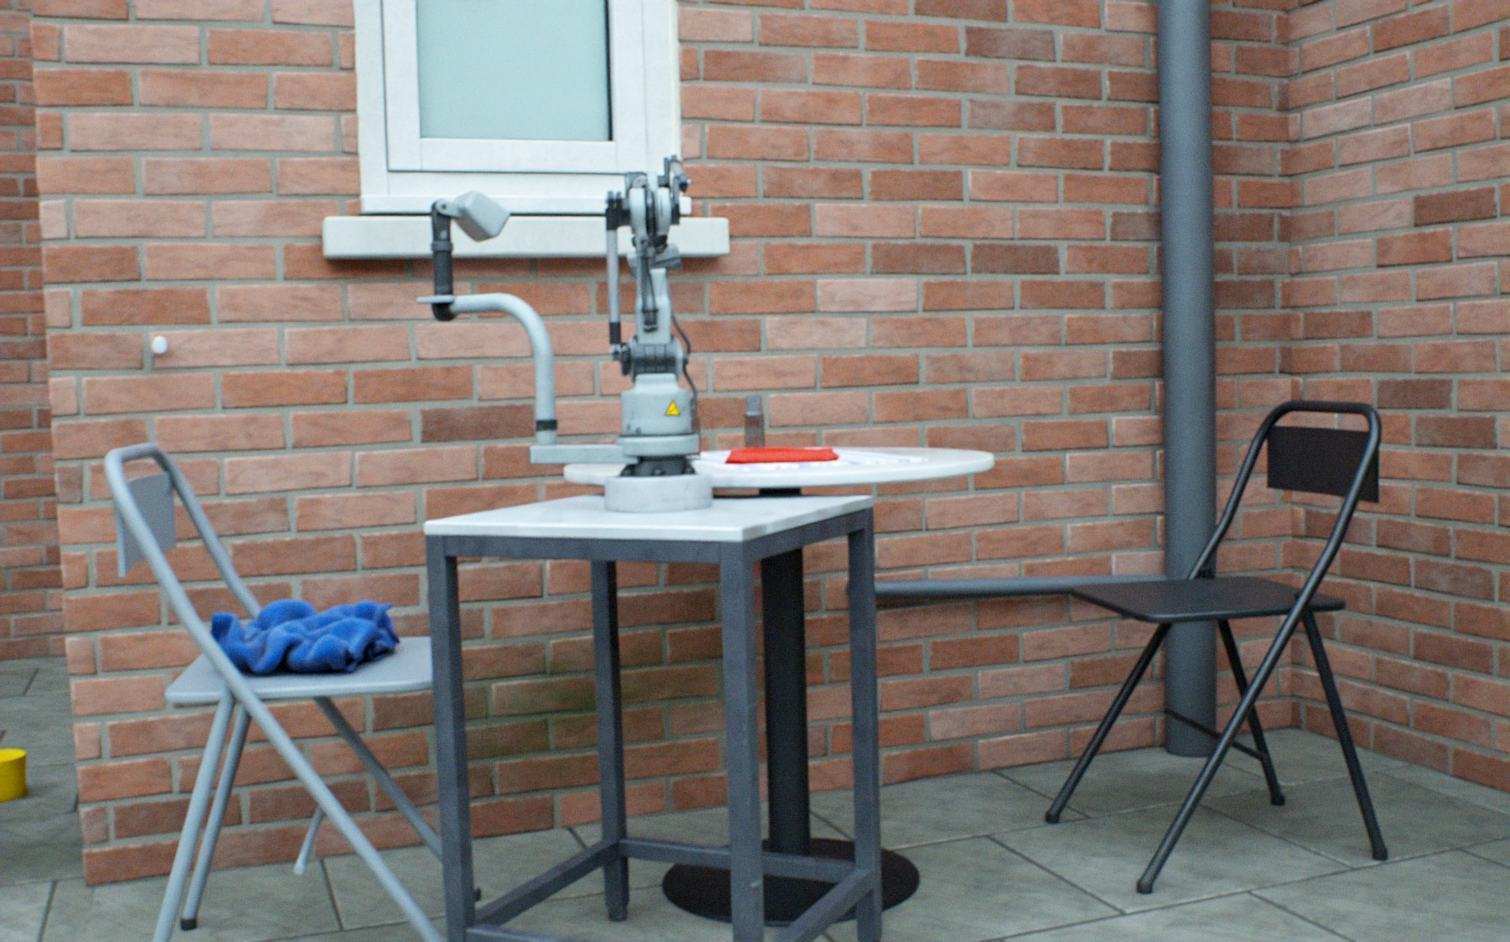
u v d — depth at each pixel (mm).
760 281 2962
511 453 2812
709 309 2932
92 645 2575
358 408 2710
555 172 2868
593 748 2911
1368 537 3235
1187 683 3266
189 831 2042
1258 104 3353
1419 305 3057
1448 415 3002
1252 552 3429
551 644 2865
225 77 2587
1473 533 2956
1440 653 3055
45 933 2381
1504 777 2911
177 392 2597
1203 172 3171
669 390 2027
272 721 2035
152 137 2552
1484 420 2913
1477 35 2860
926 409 3111
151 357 2580
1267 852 2628
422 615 2775
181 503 2613
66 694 4282
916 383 3099
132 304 2561
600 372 2862
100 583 2573
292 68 2627
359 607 2305
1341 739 2532
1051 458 3223
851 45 2996
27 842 2868
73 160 2511
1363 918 2297
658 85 2924
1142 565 3325
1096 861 2616
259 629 2244
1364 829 2730
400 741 2778
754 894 1829
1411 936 2215
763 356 2978
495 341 2787
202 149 2584
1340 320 3275
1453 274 2962
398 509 2746
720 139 2912
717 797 3007
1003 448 3181
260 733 2685
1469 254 2919
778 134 2954
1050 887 2498
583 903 2487
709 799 3001
